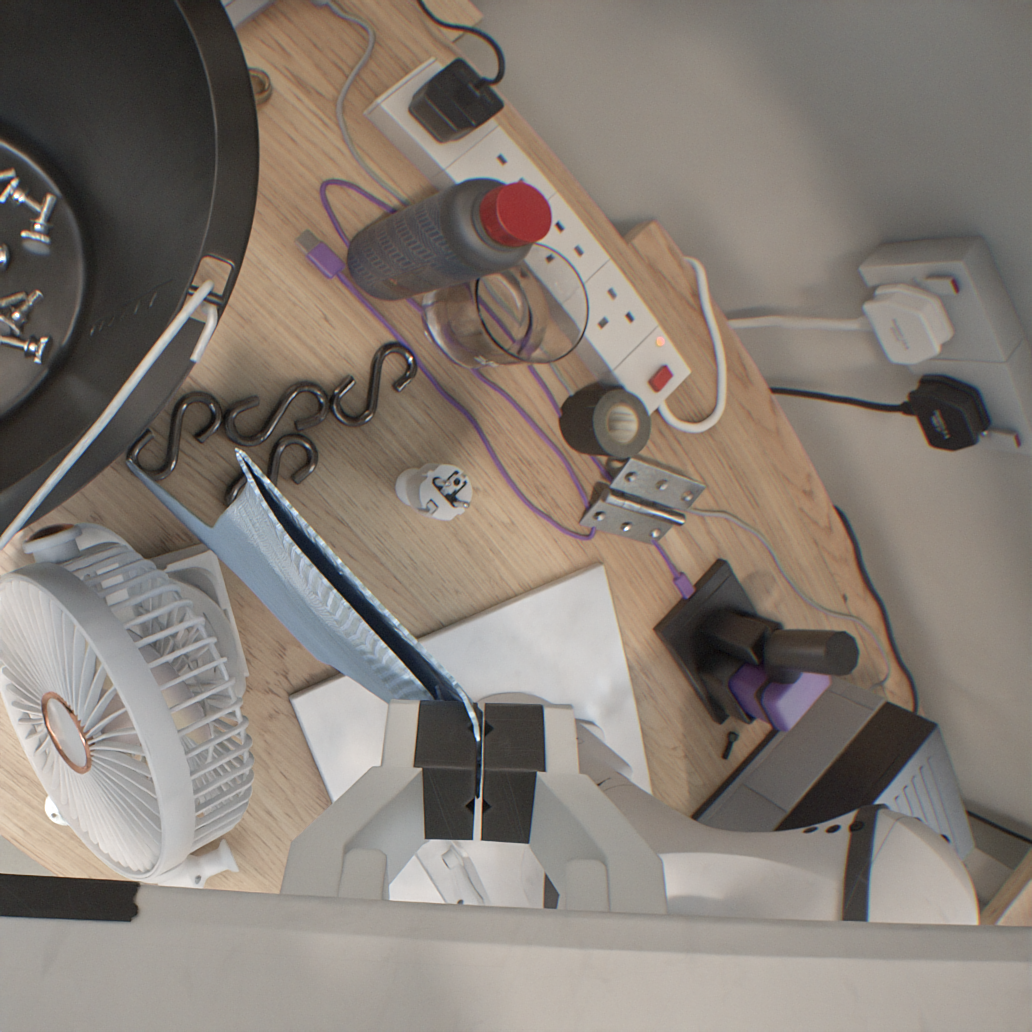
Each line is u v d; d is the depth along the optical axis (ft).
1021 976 0.250
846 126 1.067
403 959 0.327
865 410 1.746
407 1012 0.313
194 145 0.910
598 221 1.684
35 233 1.474
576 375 1.846
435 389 1.825
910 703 2.411
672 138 1.490
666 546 2.061
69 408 1.179
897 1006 0.261
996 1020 0.244
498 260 1.268
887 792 1.910
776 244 1.531
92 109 1.143
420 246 1.357
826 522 2.093
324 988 0.327
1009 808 2.429
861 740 2.045
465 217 1.222
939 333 1.184
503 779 0.422
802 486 2.038
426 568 2.002
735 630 2.010
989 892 2.372
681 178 1.593
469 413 1.847
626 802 1.627
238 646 2.001
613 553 2.050
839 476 2.075
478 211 1.201
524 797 0.428
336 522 1.927
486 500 1.951
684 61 1.240
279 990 0.330
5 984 0.358
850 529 2.107
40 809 2.106
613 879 0.357
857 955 0.279
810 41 0.953
